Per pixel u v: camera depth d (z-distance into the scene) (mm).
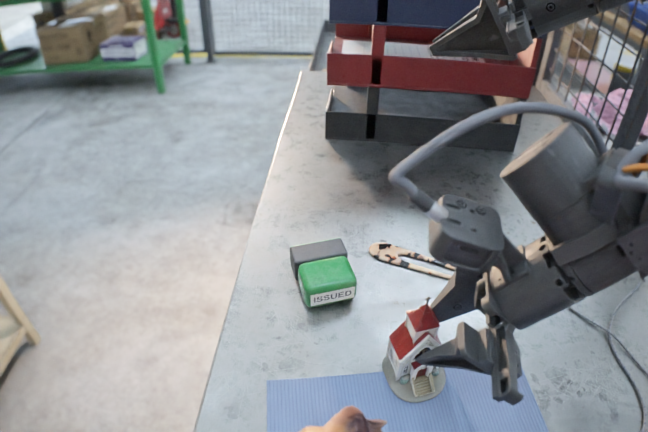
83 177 2364
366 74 704
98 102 3146
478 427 380
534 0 344
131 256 1887
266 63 3712
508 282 315
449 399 404
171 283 1772
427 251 569
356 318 485
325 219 617
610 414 385
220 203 2189
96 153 2565
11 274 1772
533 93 987
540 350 449
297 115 861
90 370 1436
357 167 719
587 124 288
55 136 2745
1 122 2943
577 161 266
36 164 2476
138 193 2248
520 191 291
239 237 1998
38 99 3241
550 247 293
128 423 1296
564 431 376
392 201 650
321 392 411
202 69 3618
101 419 1298
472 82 697
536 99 960
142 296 1713
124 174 2386
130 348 1519
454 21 638
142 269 1828
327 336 466
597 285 283
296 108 885
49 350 1486
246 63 3716
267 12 5113
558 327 472
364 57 686
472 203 317
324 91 953
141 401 1360
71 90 3355
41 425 1258
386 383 419
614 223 260
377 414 393
